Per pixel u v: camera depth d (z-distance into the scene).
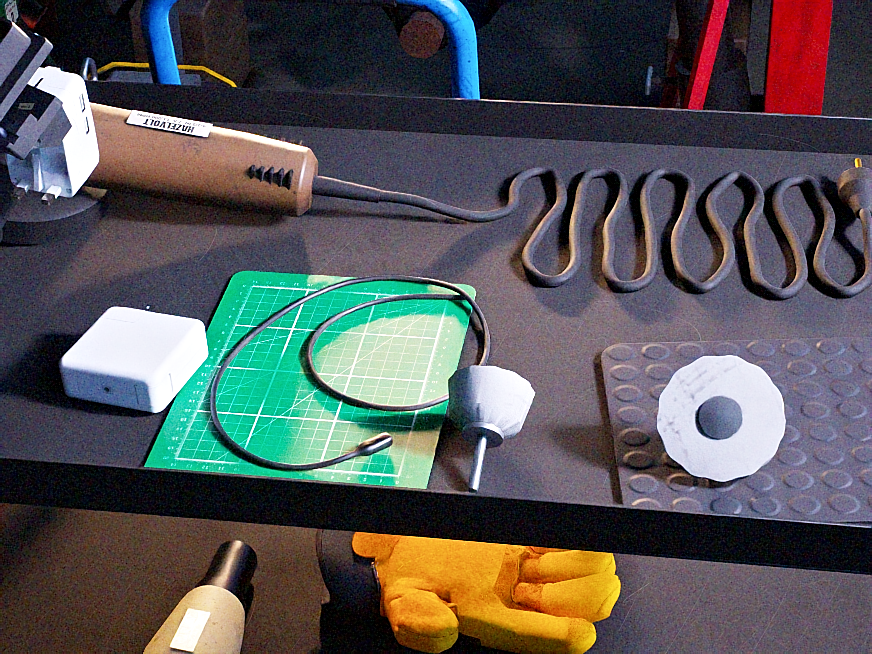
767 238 1.342
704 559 1.053
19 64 1.143
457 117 1.483
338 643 1.528
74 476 1.093
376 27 3.743
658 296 1.281
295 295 1.290
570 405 1.176
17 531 1.659
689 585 1.577
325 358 1.224
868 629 1.527
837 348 1.215
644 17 3.750
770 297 1.276
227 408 1.179
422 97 1.478
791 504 1.082
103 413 1.182
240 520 1.092
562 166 1.441
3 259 1.344
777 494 1.090
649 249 1.320
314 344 1.234
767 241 1.339
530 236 1.353
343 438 1.150
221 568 1.546
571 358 1.220
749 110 2.605
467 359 1.222
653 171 1.414
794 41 2.507
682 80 2.574
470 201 1.398
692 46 2.543
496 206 1.391
